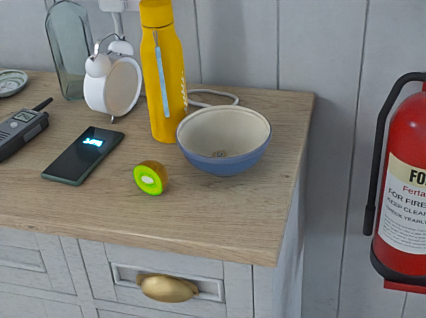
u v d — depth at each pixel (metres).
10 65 1.306
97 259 0.959
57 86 1.212
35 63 1.285
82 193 0.932
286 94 1.132
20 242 0.984
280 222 0.852
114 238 0.869
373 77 1.102
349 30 1.059
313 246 1.403
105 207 0.902
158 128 1.010
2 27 1.250
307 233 1.382
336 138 1.204
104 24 1.181
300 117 1.066
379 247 1.166
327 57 1.101
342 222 1.335
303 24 1.074
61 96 1.178
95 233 0.874
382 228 1.133
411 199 1.039
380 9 1.022
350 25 1.053
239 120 0.986
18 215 0.900
